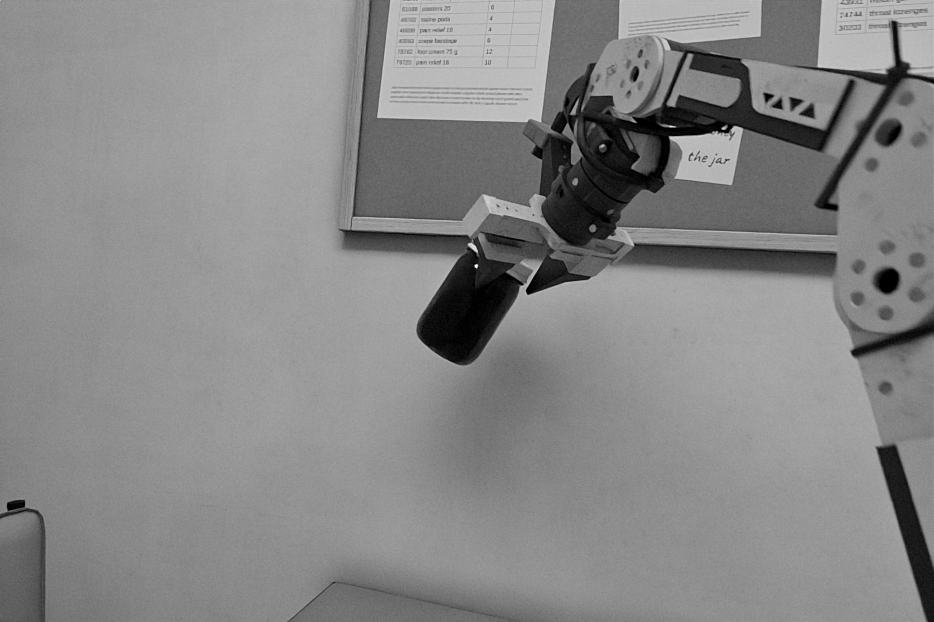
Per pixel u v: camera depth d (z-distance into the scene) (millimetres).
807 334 626
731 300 646
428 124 729
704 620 648
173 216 841
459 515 723
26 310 910
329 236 776
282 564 786
